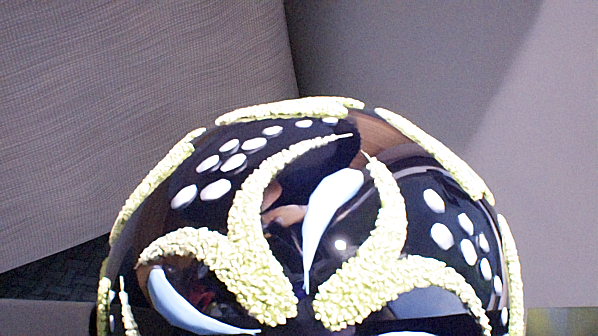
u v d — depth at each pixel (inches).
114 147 24.78
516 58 20.94
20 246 25.12
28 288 29.31
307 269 3.19
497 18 21.10
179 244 3.41
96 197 25.12
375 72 26.43
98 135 24.24
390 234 3.31
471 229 3.62
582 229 20.65
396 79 25.59
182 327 3.29
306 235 3.25
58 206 24.77
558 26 19.43
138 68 23.82
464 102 23.18
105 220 26.18
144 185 3.96
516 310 3.84
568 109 19.93
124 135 24.78
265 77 26.36
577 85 19.46
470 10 21.87
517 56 20.89
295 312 3.15
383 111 4.16
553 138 20.64
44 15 21.75
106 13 22.45
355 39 26.85
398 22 24.67
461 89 23.13
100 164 24.77
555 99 20.20
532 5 19.94
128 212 3.96
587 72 19.08
